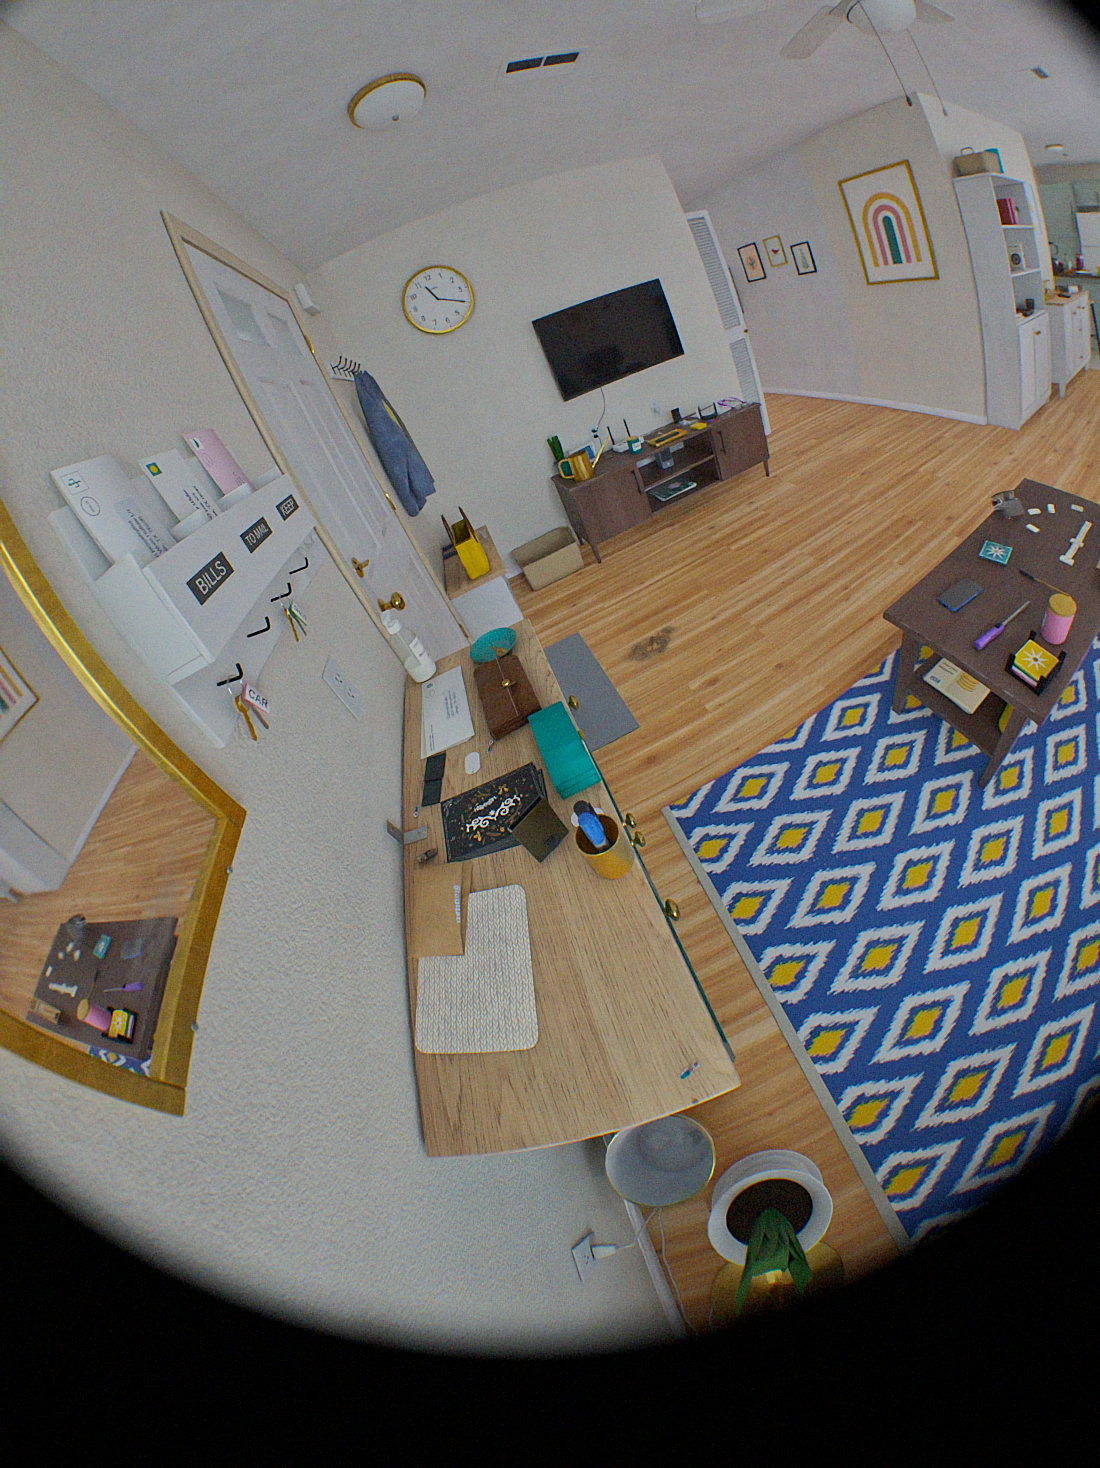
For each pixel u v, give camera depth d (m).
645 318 2.555
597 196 2.236
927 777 0.867
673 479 3.053
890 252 2.077
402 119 0.990
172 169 0.655
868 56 0.796
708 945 0.832
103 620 0.301
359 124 0.950
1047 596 0.654
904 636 0.964
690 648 1.835
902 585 1.493
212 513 0.524
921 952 0.518
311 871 0.413
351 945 0.387
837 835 0.904
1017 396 1.679
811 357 3.554
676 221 2.373
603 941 0.397
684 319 2.664
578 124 1.521
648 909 0.412
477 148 1.508
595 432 2.859
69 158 0.277
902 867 0.721
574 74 1.062
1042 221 1.443
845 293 2.733
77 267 0.330
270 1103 0.153
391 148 1.244
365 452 1.827
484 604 2.299
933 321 2.069
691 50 0.943
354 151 1.154
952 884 0.597
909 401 2.668
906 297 2.186
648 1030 0.287
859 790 0.972
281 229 1.464
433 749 0.798
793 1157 0.263
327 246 1.904
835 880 0.805
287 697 0.565
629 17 0.727
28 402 0.251
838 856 0.854
